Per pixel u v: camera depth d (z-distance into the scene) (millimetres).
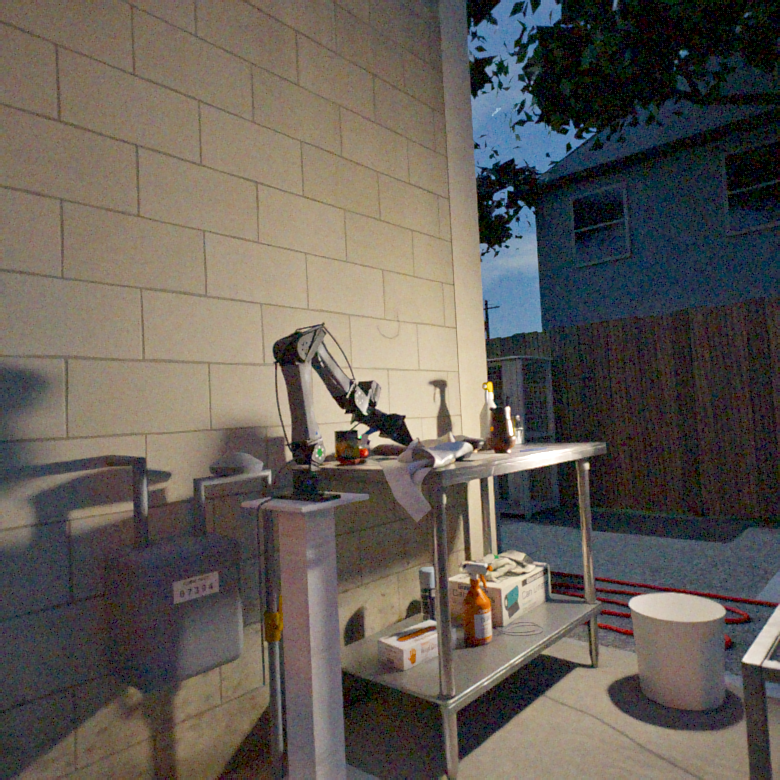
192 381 1781
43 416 1475
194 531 1593
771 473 4884
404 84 2641
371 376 2361
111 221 1632
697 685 2009
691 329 5281
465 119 2981
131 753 1580
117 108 1665
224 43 1945
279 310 2042
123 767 1561
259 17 2059
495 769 1740
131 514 1620
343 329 2263
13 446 1422
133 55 1710
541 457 2014
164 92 1774
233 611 1539
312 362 1588
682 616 2277
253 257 1975
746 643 2542
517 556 2445
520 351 6385
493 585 2216
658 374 5462
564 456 2140
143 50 1734
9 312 1434
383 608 2326
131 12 1714
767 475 4902
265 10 2081
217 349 1852
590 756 1780
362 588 2249
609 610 2968
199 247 1828
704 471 5214
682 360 5329
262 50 2060
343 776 1493
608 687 2208
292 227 2109
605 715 2010
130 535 1615
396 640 1926
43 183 1509
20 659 1404
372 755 1843
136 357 1659
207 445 1805
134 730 1589
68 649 1483
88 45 1616
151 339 1695
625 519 5374
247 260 1957
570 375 6017
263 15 2073
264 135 2042
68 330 1531
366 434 1733
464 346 2845
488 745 1866
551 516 5700
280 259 2059
